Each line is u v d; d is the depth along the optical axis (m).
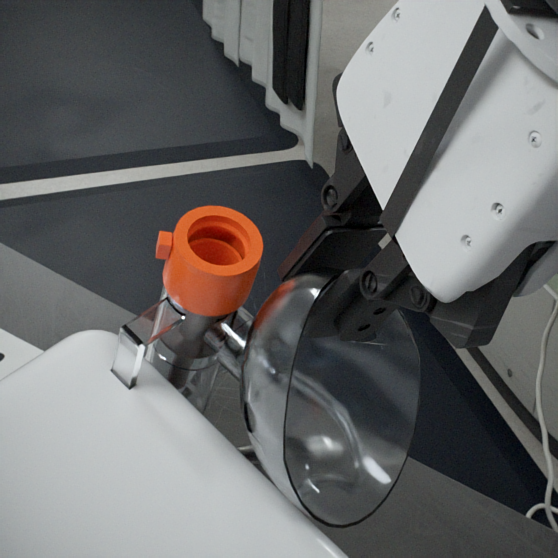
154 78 3.143
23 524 0.501
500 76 0.406
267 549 0.522
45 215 2.604
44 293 0.946
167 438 0.542
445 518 0.783
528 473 2.075
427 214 0.440
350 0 3.654
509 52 0.402
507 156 0.408
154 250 2.526
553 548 0.767
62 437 0.529
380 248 2.603
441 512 0.787
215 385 0.873
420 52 0.437
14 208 2.618
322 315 0.500
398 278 0.471
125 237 2.557
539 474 2.080
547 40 0.388
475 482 2.044
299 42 2.669
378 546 0.760
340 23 3.515
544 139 0.397
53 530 0.503
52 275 0.965
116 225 2.591
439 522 0.780
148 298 2.394
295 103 2.751
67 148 2.834
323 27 3.486
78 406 0.540
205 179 2.762
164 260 2.500
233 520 0.527
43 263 2.464
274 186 2.756
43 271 0.969
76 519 0.508
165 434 0.543
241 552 0.519
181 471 0.534
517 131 0.404
